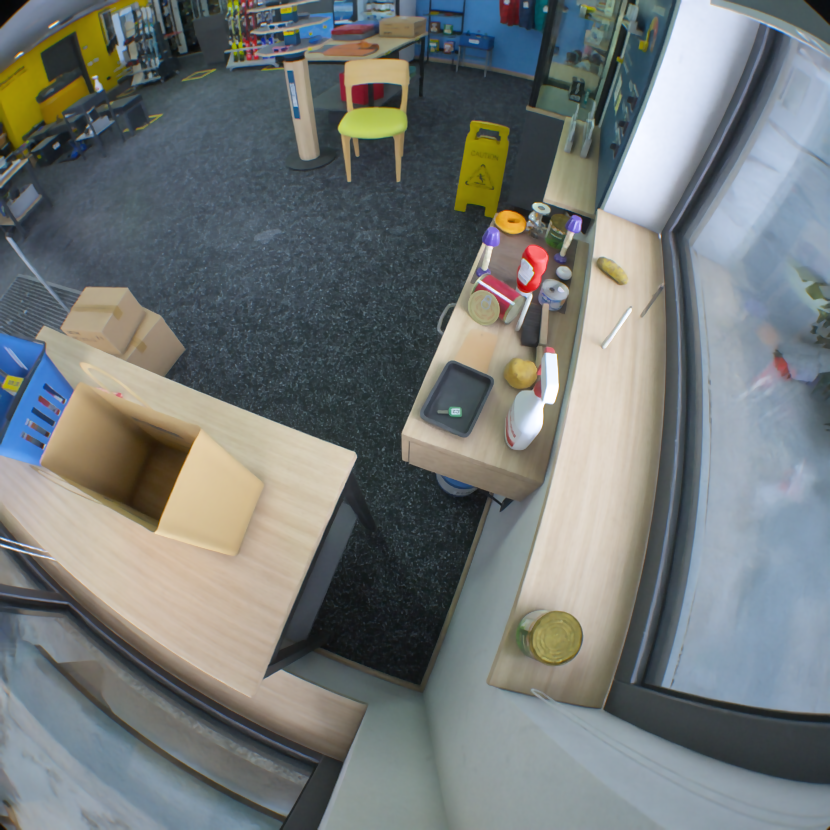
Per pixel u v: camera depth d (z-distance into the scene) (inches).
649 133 30.38
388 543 62.67
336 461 32.65
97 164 119.99
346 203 96.74
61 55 115.09
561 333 39.67
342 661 52.45
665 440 28.55
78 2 44.54
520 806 11.28
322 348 77.23
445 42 144.43
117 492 28.22
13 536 40.89
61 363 36.19
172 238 92.21
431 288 84.27
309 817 21.01
